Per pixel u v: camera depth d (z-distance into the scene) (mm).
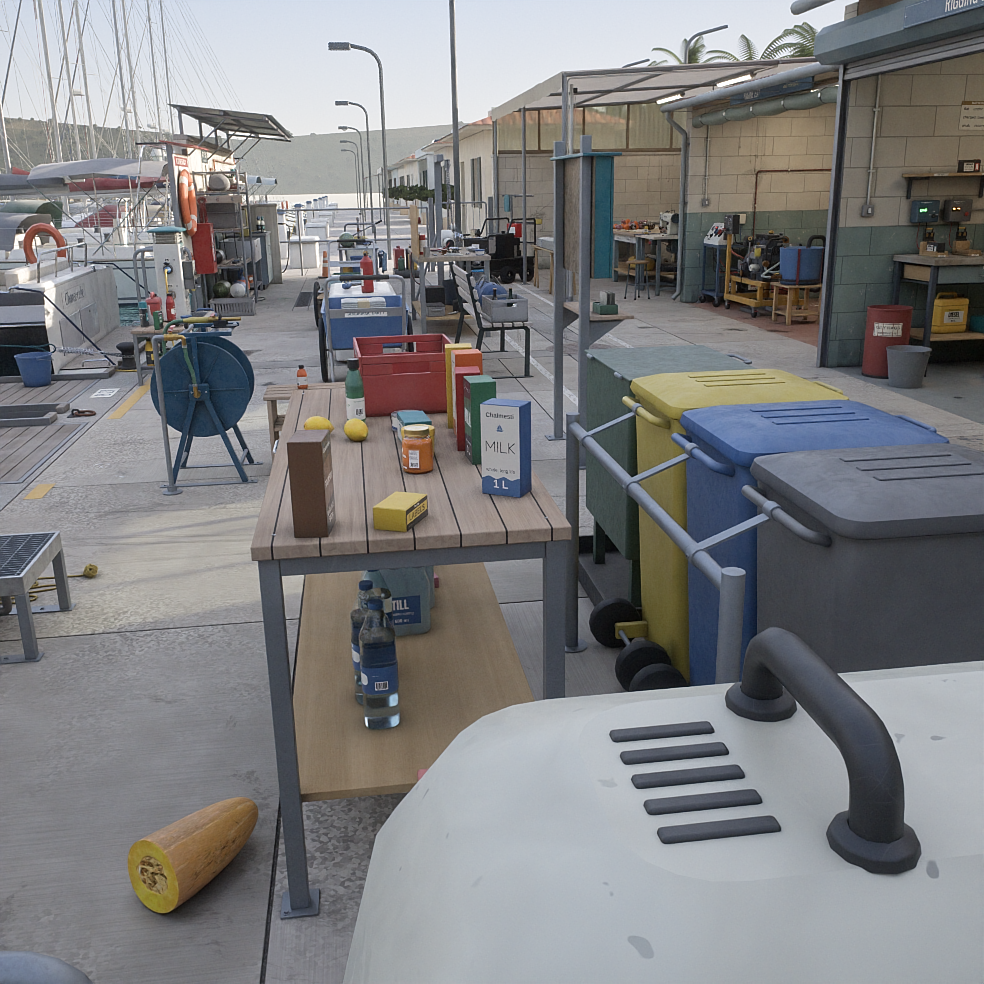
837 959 330
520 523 1949
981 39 5876
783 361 8448
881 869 353
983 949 335
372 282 8646
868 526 1757
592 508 3832
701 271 12644
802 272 10392
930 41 6334
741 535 2307
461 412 2463
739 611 1798
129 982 1925
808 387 2798
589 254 5050
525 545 1943
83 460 5718
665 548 2917
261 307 13111
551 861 375
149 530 4508
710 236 12285
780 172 12422
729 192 12402
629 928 340
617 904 348
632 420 3239
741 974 325
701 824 378
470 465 2363
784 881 350
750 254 11451
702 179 12307
